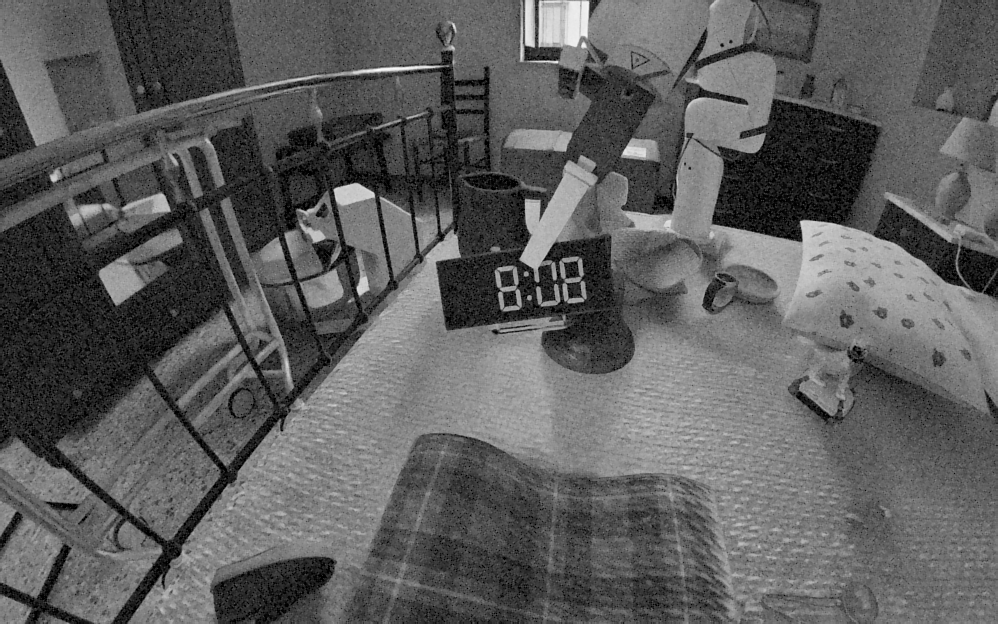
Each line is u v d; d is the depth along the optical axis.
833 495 0.339
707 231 0.815
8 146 0.582
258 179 0.463
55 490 0.797
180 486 0.894
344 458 0.406
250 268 0.874
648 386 0.489
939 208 0.950
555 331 0.537
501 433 0.447
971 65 0.941
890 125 1.389
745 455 0.404
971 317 0.586
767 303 0.645
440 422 0.460
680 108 2.187
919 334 0.404
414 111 2.686
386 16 2.261
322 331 1.430
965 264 0.798
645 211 2.061
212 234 0.838
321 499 0.364
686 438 0.421
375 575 0.241
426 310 0.647
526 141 2.069
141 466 0.927
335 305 1.342
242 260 0.852
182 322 1.338
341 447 0.426
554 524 0.316
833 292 0.492
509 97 2.460
